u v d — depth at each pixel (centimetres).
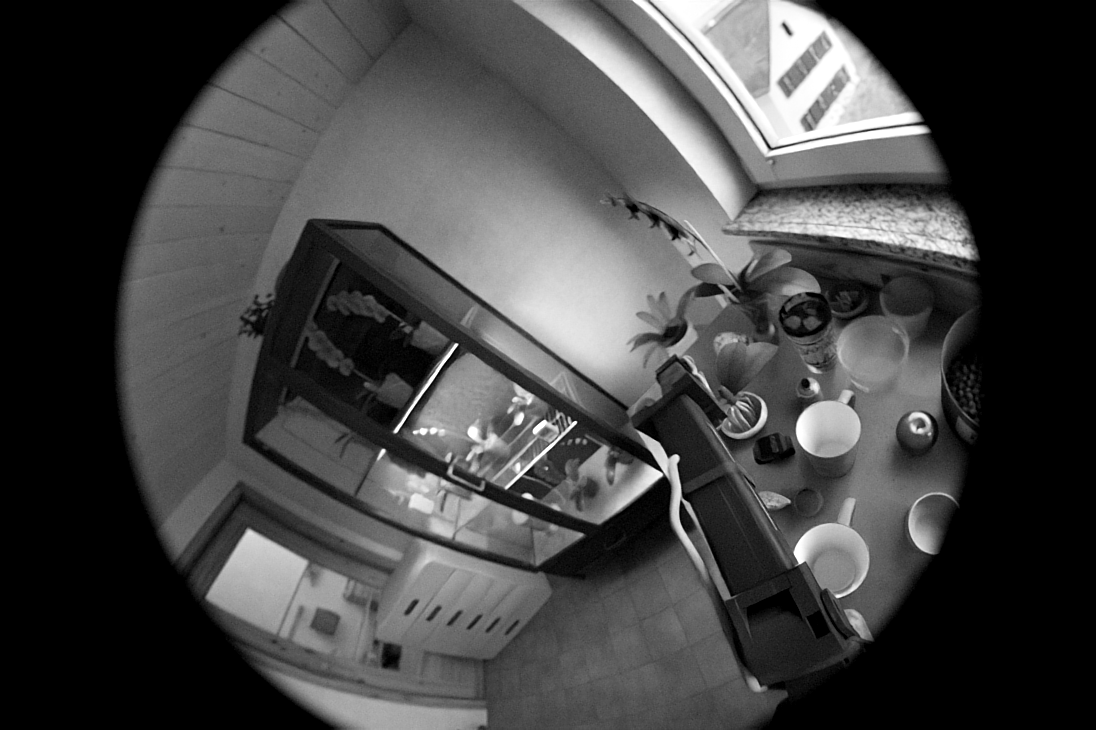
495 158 88.7
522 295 110.4
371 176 83.8
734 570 14.9
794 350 46.8
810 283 39.1
